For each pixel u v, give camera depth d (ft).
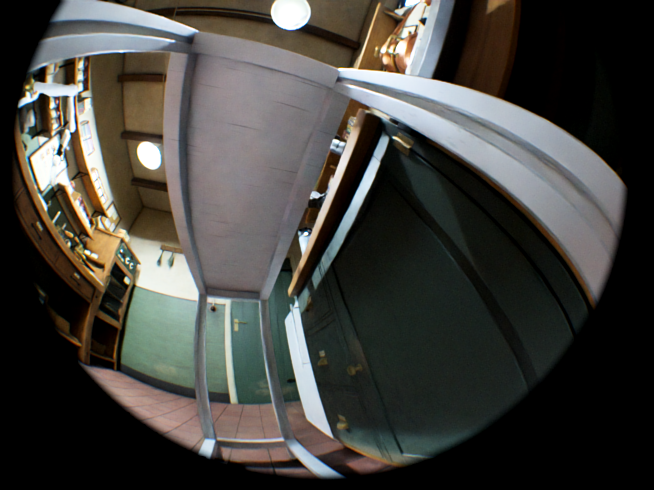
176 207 1.072
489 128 0.224
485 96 0.214
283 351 4.359
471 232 0.499
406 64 1.654
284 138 1.149
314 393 1.294
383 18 3.475
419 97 0.379
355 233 1.297
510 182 0.168
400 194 0.923
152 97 4.927
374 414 0.413
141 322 2.814
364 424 0.383
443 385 0.271
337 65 6.285
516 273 0.284
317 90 1.033
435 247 0.646
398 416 0.289
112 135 4.178
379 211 1.064
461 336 0.365
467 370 0.239
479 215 0.483
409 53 1.544
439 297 0.544
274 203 1.413
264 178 1.271
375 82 0.554
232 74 0.862
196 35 0.601
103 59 2.396
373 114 1.146
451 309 0.468
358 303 1.053
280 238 1.476
